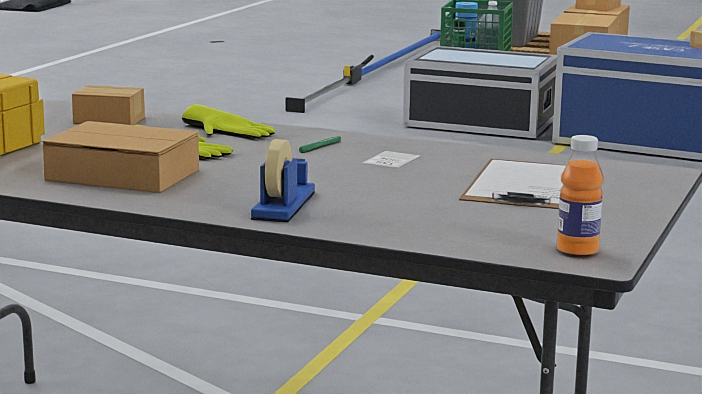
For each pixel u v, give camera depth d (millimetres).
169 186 2664
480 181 2719
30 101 2934
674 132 5867
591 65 5951
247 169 2798
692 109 5809
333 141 3009
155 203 2558
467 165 2849
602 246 2343
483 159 2898
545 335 2485
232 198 2596
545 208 2557
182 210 2517
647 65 5845
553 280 2217
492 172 2785
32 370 3570
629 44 6105
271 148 2460
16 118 2904
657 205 2585
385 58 7794
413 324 4011
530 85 6126
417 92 6323
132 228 2542
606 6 7670
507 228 2435
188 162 2737
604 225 2459
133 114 3155
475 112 6250
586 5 7721
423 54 6471
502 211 2535
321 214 2503
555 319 2475
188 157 2734
